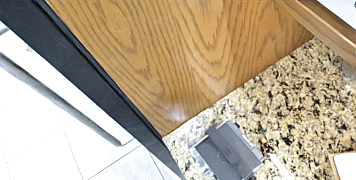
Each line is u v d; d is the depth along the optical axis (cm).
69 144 177.6
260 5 50.2
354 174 54.4
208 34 48.4
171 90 55.3
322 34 26.4
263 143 63.1
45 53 36.9
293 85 67.8
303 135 62.1
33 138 185.1
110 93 49.8
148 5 37.0
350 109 62.5
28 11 31.7
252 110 67.1
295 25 62.7
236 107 68.3
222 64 58.3
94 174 165.2
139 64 44.7
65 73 41.1
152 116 58.8
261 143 63.2
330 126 61.8
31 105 197.7
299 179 58.3
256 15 51.8
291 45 69.3
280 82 68.8
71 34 37.8
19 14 31.4
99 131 59.2
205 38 48.7
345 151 58.9
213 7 44.0
